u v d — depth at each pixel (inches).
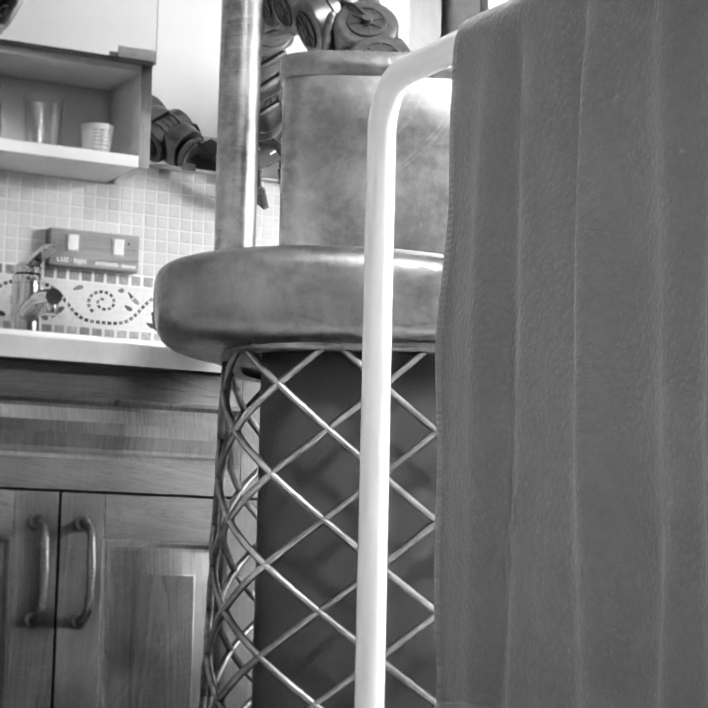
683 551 47.46
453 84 58.73
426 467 96.41
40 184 132.36
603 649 50.07
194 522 113.35
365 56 99.10
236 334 94.57
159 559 112.37
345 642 95.07
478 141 56.72
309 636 95.06
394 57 99.21
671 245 48.79
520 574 53.29
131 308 134.57
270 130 132.08
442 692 57.01
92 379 111.29
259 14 105.34
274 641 93.53
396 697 94.95
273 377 95.08
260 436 97.49
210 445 114.42
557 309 53.16
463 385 56.64
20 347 108.67
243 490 108.06
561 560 52.02
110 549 111.14
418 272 94.63
